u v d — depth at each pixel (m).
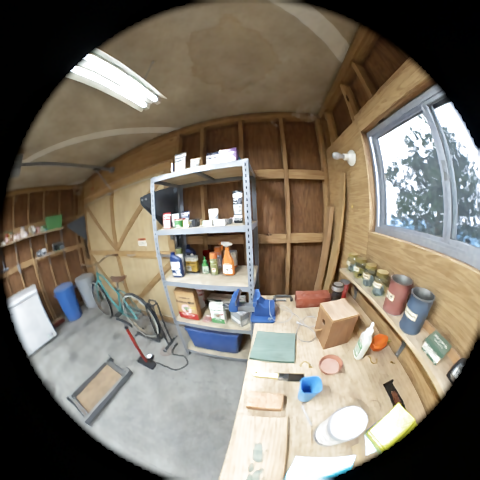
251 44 0.326
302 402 0.283
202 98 0.862
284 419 0.224
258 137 1.318
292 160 1.328
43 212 0.874
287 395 0.323
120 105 0.573
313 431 0.164
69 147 0.606
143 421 0.406
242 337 1.554
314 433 0.153
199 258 1.681
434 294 0.212
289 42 0.281
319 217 1.409
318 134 1.154
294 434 0.170
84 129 0.554
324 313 0.541
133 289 1.881
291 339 0.582
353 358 0.403
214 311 1.220
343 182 0.900
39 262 0.822
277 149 1.323
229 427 0.556
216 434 0.477
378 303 0.447
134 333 1.506
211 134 1.367
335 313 0.502
